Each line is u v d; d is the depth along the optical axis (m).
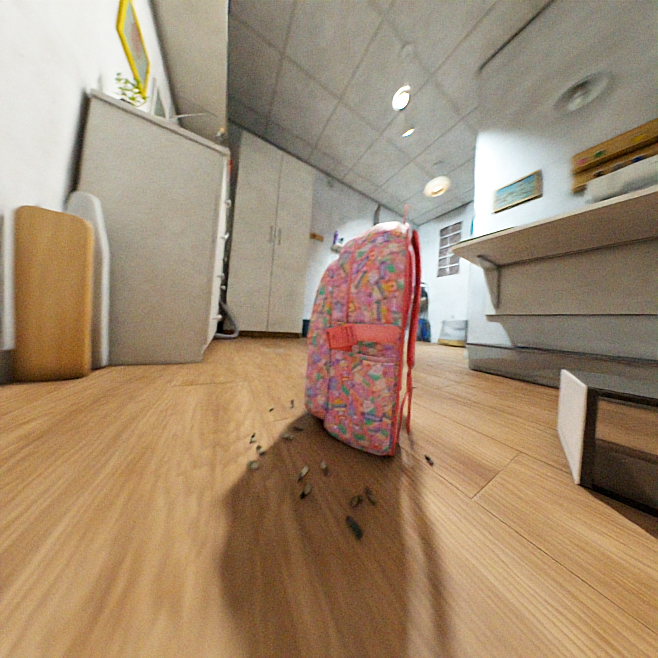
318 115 1.932
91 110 0.546
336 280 0.314
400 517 0.182
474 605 0.123
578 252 0.974
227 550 0.145
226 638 0.103
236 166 2.104
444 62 1.449
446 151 2.199
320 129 2.075
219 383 0.510
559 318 1.031
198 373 0.581
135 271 0.610
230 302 1.689
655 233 0.744
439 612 0.119
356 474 0.232
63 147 0.493
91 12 0.521
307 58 1.502
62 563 0.127
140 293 0.618
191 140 0.674
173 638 0.102
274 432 0.307
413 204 3.203
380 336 0.254
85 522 0.154
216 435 0.287
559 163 1.064
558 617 0.118
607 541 0.167
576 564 0.149
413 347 0.273
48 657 0.091
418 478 0.233
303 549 0.150
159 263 0.641
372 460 0.259
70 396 0.367
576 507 0.203
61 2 0.433
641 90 0.832
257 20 1.315
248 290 1.764
